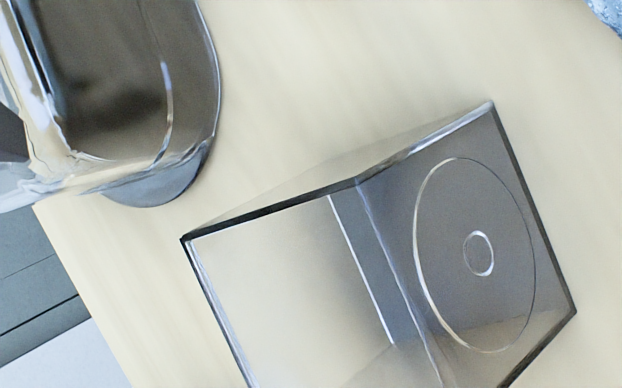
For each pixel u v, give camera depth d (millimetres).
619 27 223
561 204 288
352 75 322
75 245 470
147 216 423
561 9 265
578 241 288
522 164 292
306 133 344
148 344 460
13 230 1744
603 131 270
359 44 315
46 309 1730
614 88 263
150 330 454
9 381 1456
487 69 288
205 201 393
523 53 278
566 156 281
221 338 420
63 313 1746
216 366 430
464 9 285
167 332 446
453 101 300
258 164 366
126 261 446
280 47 337
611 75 262
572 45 267
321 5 319
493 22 280
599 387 302
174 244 417
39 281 1742
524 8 272
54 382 1507
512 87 284
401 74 309
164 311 441
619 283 284
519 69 281
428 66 301
